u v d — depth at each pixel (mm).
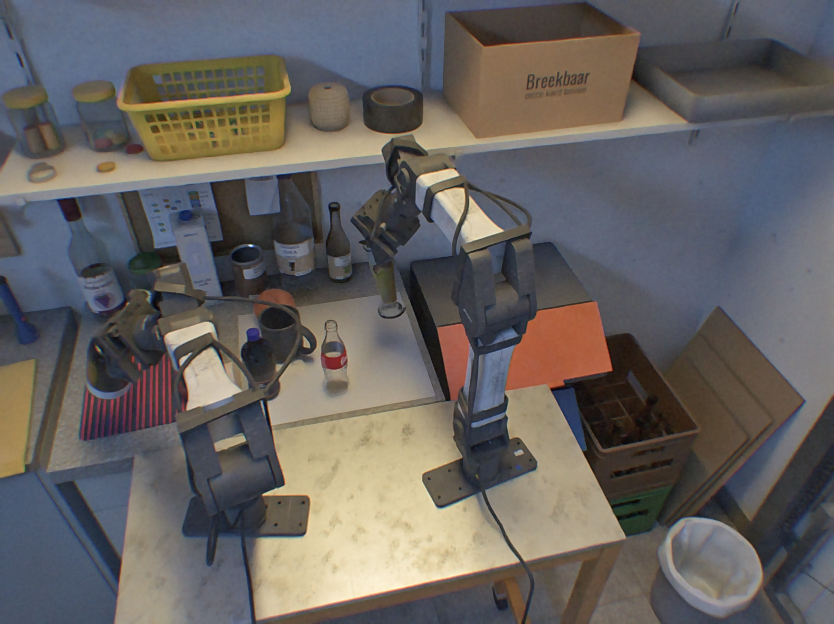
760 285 1803
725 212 1806
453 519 1051
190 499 1063
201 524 1029
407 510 1063
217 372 769
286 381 1300
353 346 1378
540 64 1120
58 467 1139
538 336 1471
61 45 1140
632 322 2021
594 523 1048
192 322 873
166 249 1447
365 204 1110
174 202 1372
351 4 1213
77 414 1231
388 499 1078
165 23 1158
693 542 1818
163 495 1080
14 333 1415
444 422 1204
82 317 1443
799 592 1807
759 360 1833
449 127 1217
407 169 964
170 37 1175
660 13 1374
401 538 1025
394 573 981
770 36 1474
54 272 1427
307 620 966
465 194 897
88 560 1429
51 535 1342
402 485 1099
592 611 1202
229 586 963
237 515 971
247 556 999
